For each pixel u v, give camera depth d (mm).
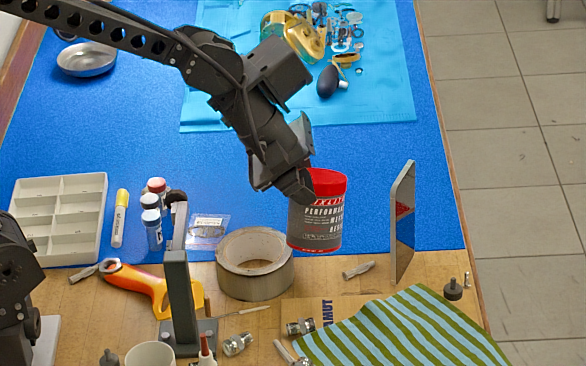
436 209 1600
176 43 1255
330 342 1378
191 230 1588
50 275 1528
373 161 1711
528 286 2657
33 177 1690
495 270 2713
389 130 1782
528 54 3598
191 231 1586
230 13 2146
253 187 1362
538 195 2958
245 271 1436
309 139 1373
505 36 3709
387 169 1691
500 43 3671
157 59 1262
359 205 1619
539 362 2445
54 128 1848
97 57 2023
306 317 1420
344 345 1371
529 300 2615
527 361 2450
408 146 1741
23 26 2021
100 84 1963
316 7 2153
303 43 1935
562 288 2644
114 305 1468
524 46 3644
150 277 1486
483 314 1412
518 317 2569
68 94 1940
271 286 1447
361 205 1618
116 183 1702
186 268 1318
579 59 3551
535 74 3489
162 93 1924
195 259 1536
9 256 1271
